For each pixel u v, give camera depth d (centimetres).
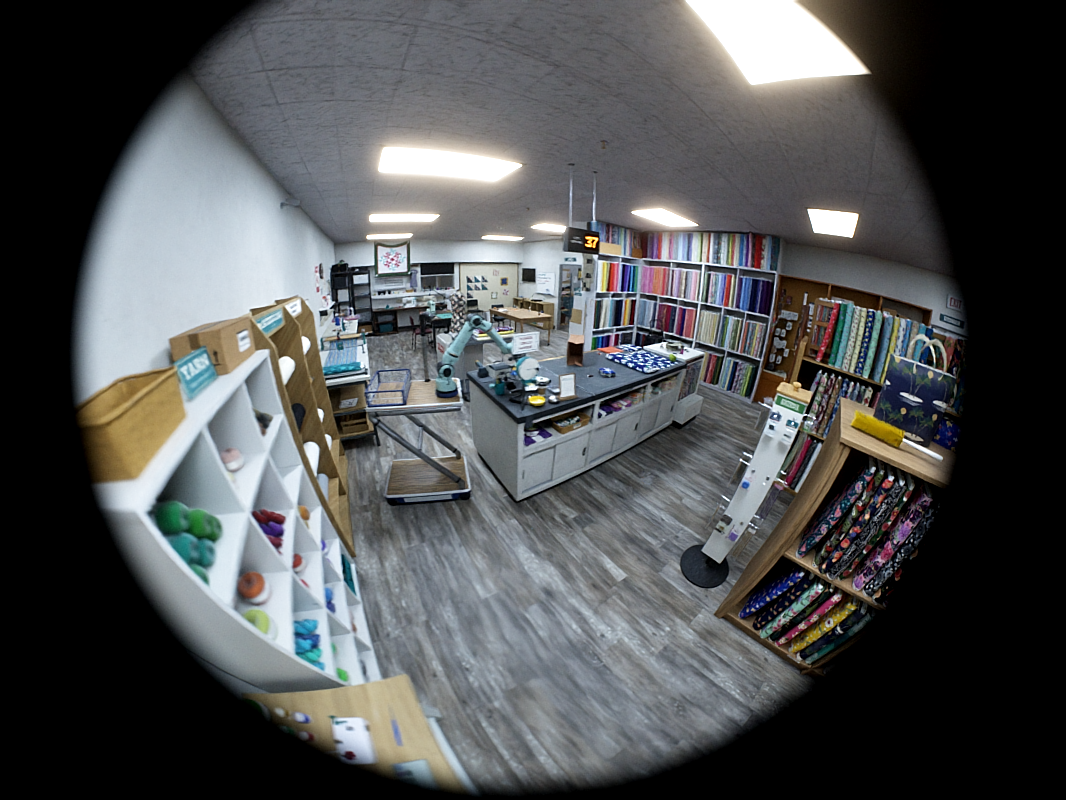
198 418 38.5
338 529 139.3
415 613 118.3
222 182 78.6
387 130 130.5
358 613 103.5
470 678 83.1
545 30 58.2
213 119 52.0
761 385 373.6
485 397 233.7
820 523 68.4
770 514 169.2
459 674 84.7
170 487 33.5
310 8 28.1
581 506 215.2
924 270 124.1
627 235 503.3
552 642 105.9
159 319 46.7
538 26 56.2
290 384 157.3
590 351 335.6
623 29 52.3
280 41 35.8
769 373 359.5
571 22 52.8
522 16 51.2
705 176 178.6
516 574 153.4
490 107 117.3
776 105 63.7
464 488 216.6
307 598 61.5
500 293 1000.8
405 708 34.5
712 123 100.3
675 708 54.5
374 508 198.6
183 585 16.5
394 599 125.0
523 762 37.8
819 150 77.8
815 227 203.3
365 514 190.5
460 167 212.3
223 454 57.8
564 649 101.2
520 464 200.6
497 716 62.7
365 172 196.8
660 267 504.6
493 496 226.9
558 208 385.4
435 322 615.9
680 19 40.1
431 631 108.4
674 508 202.0
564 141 160.0
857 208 113.1
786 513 109.9
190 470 37.5
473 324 195.8
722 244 383.8
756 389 381.5
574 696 72.9
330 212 315.5
